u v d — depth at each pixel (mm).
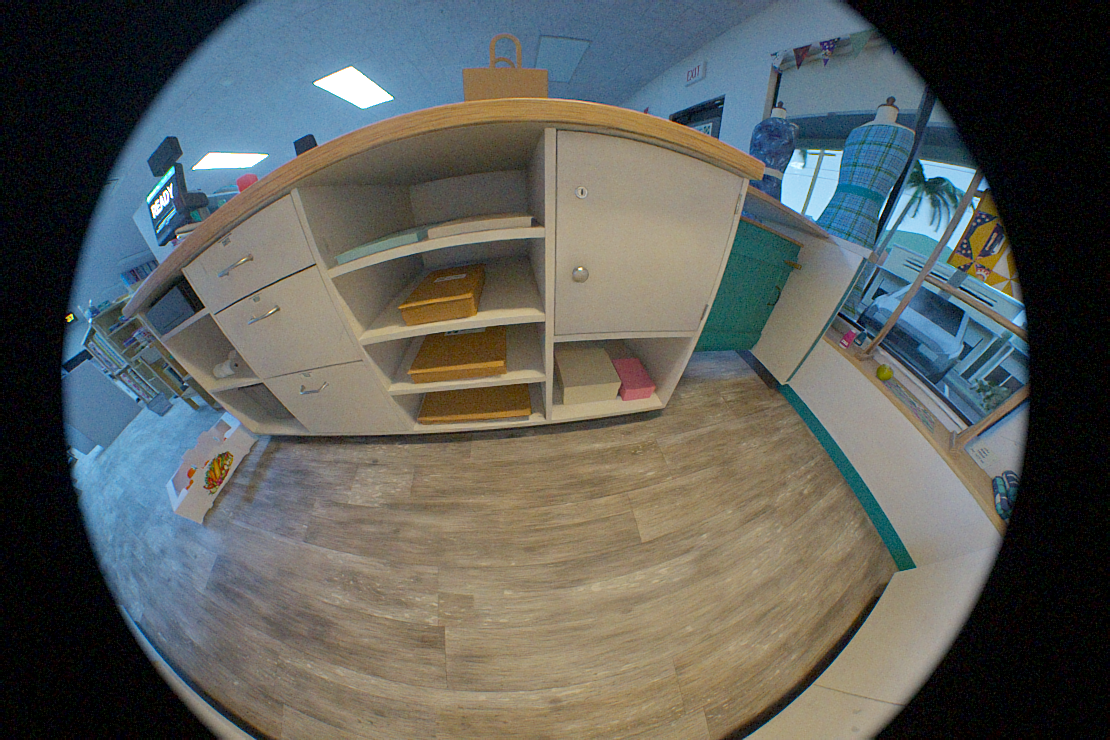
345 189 319
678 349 682
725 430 832
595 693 256
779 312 865
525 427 870
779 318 872
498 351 636
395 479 693
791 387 904
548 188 314
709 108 1074
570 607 435
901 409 306
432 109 171
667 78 1204
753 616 318
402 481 691
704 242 394
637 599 435
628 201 336
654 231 380
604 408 807
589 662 320
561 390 834
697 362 1175
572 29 756
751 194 429
